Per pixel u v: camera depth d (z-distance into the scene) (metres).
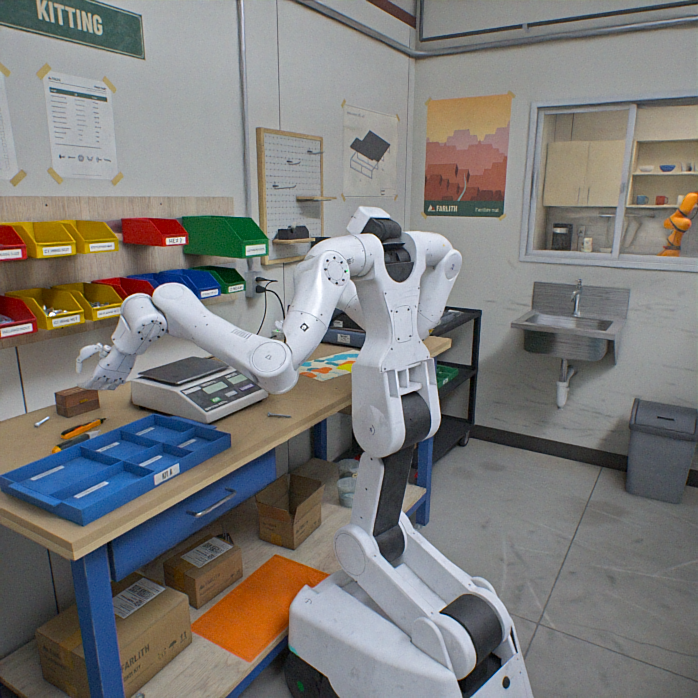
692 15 2.644
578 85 2.952
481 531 2.682
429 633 1.443
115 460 1.300
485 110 3.219
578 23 2.889
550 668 1.898
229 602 1.909
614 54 2.839
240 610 1.872
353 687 1.507
